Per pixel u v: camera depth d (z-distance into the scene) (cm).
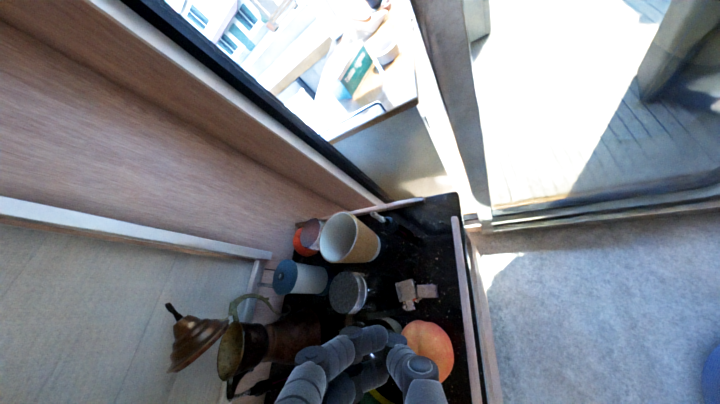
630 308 68.2
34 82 26.3
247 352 31.1
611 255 76.2
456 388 26.6
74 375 24.1
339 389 13.6
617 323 68.6
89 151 29.9
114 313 28.2
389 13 91.6
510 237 99.5
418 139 73.3
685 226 67.7
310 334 41.2
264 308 49.6
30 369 21.7
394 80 65.6
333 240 41.6
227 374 31.7
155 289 32.5
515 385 77.4
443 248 35.5
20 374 21.1
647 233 72.7
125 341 28.5
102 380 25.9
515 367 79.6
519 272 91.7
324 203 77.1
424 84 85.3
